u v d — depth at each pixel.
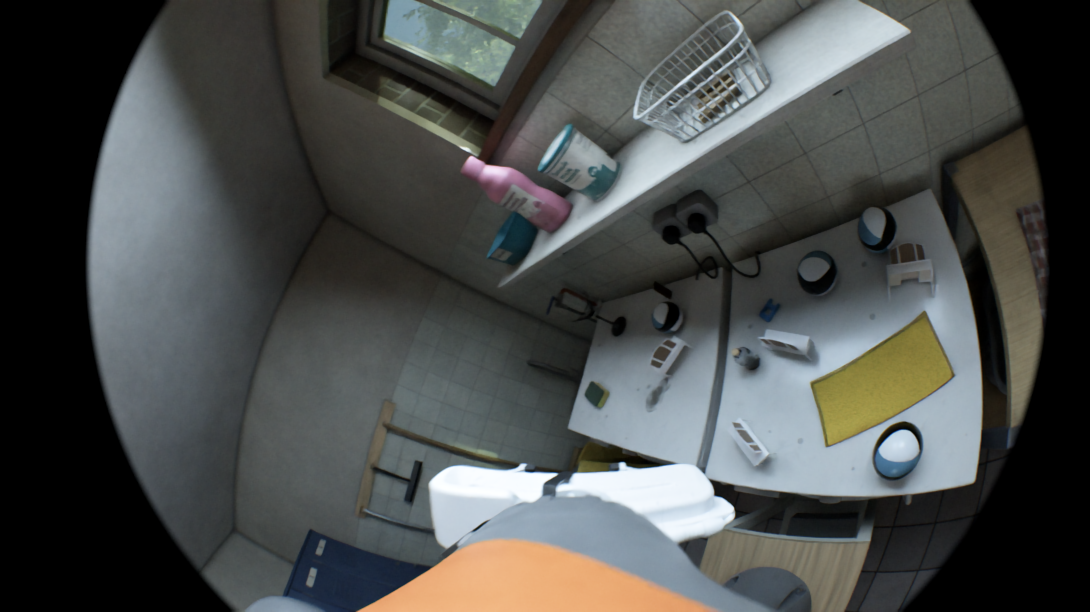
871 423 0.252
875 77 0.218
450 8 0.493
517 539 0.059
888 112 0.247
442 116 0.711
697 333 0.743
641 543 0.058
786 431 0.400
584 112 0.536
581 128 0.575
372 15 0.494
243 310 0.774
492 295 1.824
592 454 1.711
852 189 0.424
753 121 0.259
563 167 0.495
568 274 1.227
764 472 0.387
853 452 0.256
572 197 0.725
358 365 1.329
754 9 0.251
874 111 0.266
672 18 0.318
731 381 0.578
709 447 0.567
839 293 0.424
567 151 0.479
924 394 0.179
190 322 0.395
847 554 0.153
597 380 1.024
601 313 1.225
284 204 0.910
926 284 0.240
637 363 0.893
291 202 0.965
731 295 0.699
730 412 0.537
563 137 0.468
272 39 0.356
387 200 1.098
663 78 0.394
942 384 0.152
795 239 0.632
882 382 0.268
